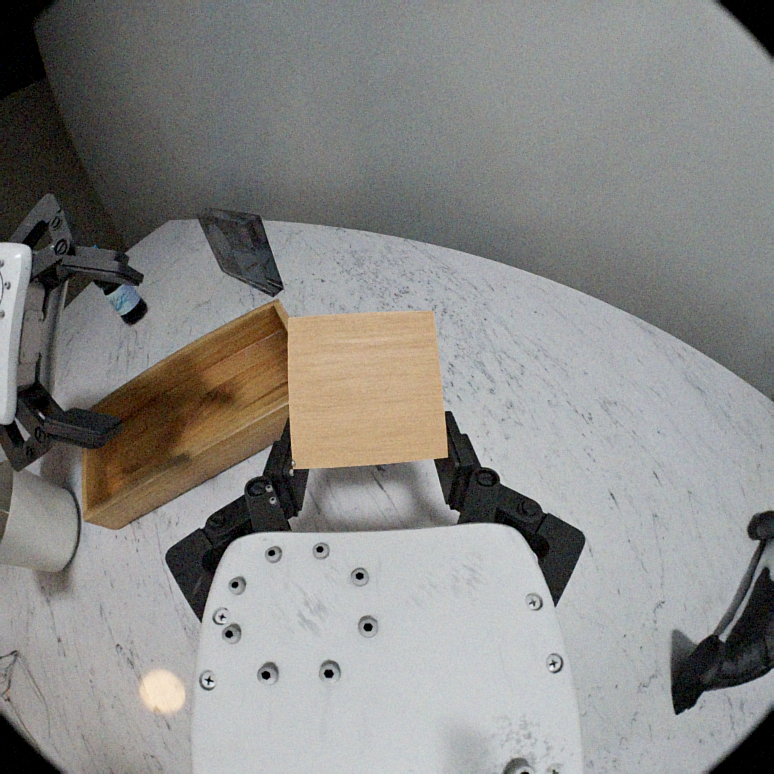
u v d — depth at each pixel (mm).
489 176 453
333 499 240
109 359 360
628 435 254
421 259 444
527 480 240
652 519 197
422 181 520
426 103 376
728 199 208
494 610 54
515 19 186
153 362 346
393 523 226
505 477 243
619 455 242
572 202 413
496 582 61
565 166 366
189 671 137
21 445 80
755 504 163
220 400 290
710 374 292
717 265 304
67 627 124
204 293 431
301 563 67
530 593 58
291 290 411
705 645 79
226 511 95
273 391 295
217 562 85
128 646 137
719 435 232
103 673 107
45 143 835
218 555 85
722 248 275
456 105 360
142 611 163
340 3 225
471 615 53
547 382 300
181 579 68
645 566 172
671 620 131
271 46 318
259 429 239
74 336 417
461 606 56
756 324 301
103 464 230
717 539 161
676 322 452
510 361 318
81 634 126
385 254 456
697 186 238
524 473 244
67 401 313
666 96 163
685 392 278
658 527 191
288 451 117
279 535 76
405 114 408
